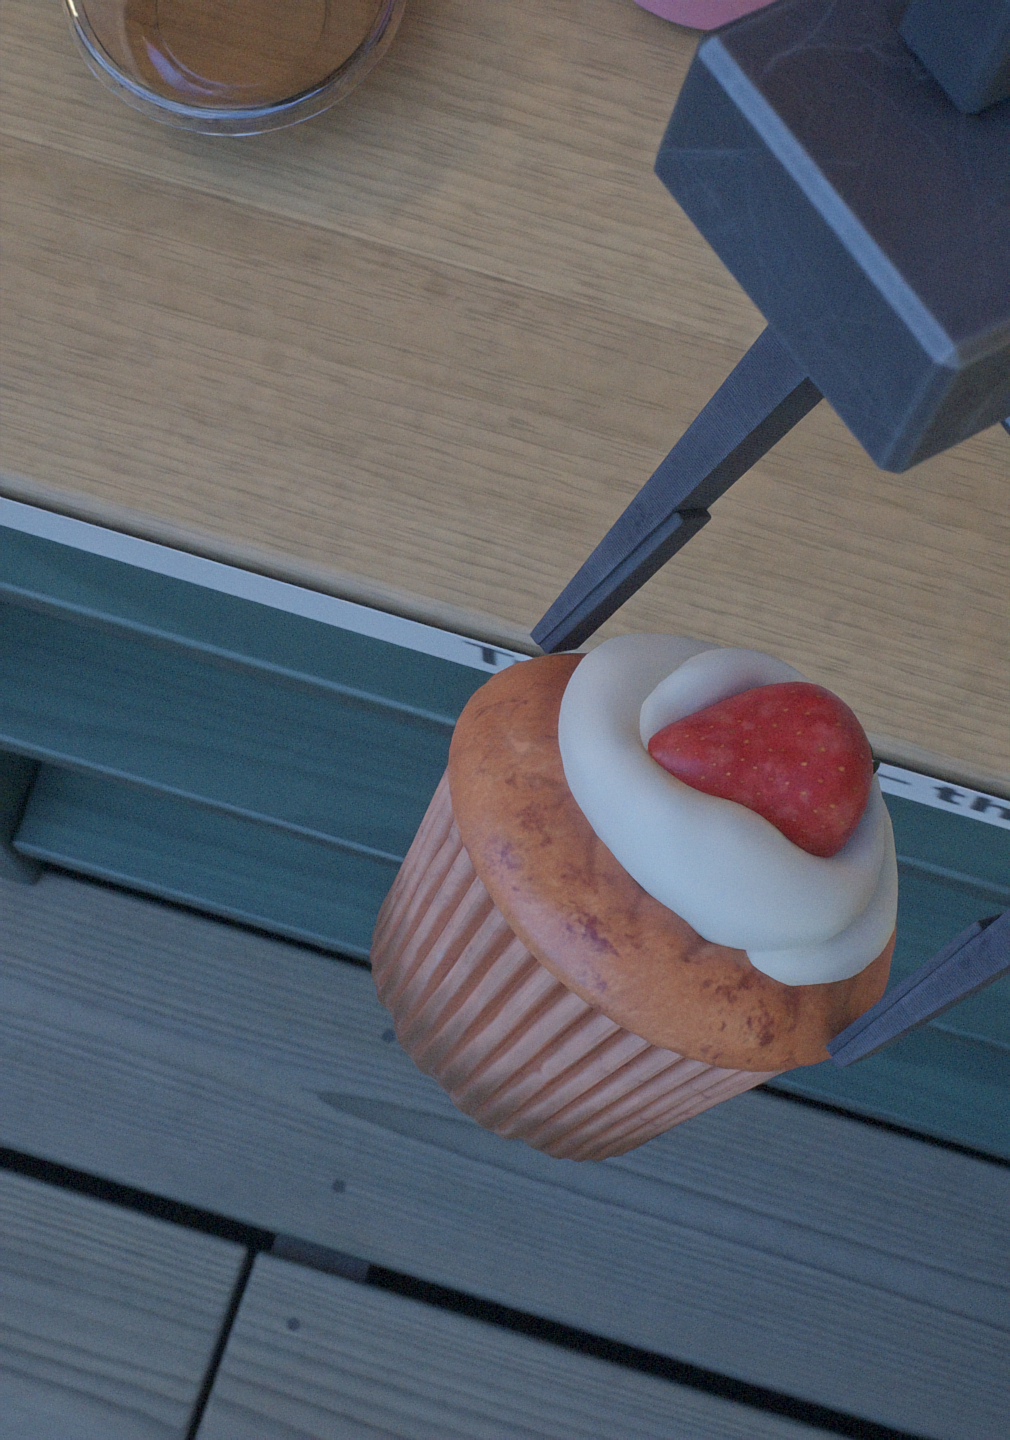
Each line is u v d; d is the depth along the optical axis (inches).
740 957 19.60
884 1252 67.32
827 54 13.18
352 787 54.18
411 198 32.35
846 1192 67.58
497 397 31.92
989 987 53.33
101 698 54.55
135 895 74.08
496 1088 20.43
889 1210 67.49
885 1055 64.19
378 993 20.89
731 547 31.58
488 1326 67.18
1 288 32.23
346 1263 68.56
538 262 32.20
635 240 32.23
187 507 31.74
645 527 20.20
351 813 54.09
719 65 13.12
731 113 13.15
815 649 31.36
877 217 12.90
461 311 32.10
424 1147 67.91
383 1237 67.55
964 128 13.14
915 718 31.20
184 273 32.23
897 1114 63.96
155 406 31.96
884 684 31.28
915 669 31.30
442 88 32.58
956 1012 53.26
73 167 32.47
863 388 13.26
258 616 43.40
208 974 68.72
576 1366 66.96
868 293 12.92
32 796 65.52
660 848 19.28
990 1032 53.19
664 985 19.38
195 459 31.84
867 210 12.90
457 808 19.81
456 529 31.66
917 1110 63.96
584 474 31.75
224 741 54.37
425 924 20.33
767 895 19.36
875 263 12.84
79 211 32.38
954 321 12.76
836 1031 20.10
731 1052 19.60
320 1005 68.55
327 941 64.86
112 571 43.56
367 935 64.84
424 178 32.39
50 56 32.72
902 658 31.33
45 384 32.02
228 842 65.26
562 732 19.80
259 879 65.10
